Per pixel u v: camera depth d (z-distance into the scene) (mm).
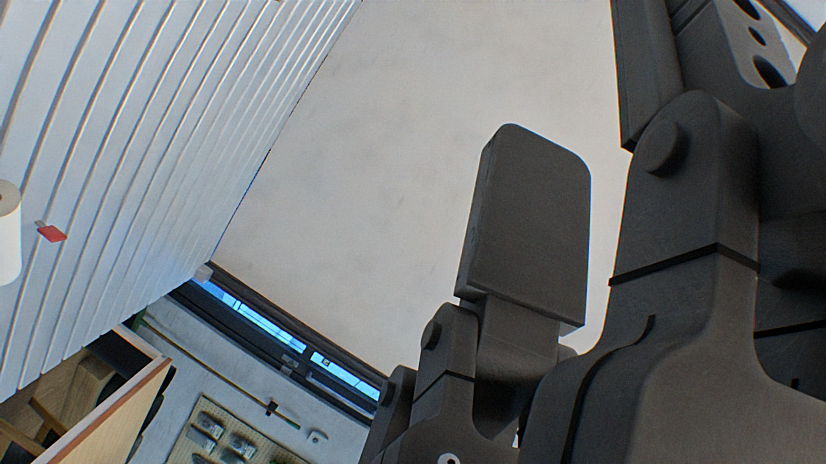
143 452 3053
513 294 84
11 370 499
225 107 691
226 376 2867
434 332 82
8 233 325
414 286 1071
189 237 880
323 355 1081
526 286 85
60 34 316
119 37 393
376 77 984
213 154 755
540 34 947
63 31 317
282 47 744
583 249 94
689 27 54
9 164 341
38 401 2088
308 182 1038
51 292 511
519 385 82
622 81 57
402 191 1026
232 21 553
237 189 978
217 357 2844
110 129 460
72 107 381
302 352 2844
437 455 64
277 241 1070
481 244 86
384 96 991
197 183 764
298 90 953
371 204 1037
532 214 93
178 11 442
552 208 96
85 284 585
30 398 2080
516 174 96
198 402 2899
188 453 2993
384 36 967
